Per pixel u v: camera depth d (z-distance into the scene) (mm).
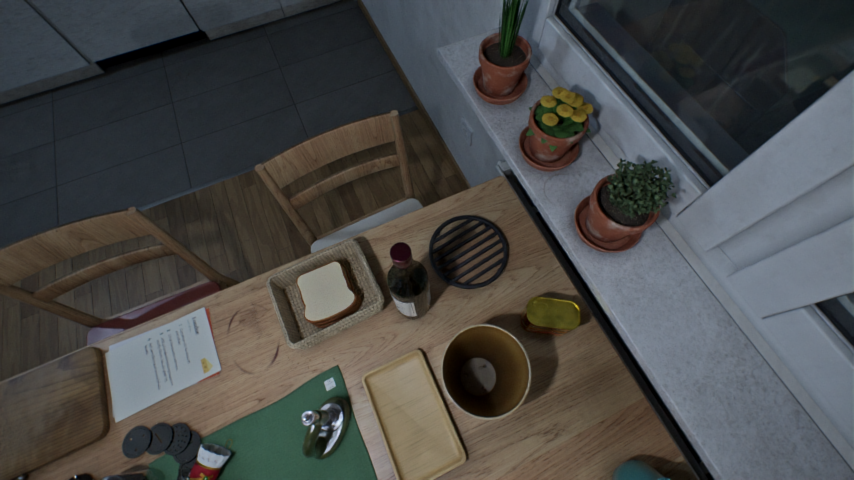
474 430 735
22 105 2088
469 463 712
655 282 687
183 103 2075
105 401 762
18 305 1617
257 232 1741
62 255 929
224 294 857
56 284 980
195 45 2263
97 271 1010
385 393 760
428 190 1819
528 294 845
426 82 1755
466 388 762
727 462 569
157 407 762
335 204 1796
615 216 646
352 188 1831
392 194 1813
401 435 728
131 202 1819
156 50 2229
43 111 2068
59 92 2123
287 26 2319
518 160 802
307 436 634
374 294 842
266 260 1683
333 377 779
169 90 2117
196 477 669
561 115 666
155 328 826
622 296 677
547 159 776
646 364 631
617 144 754
